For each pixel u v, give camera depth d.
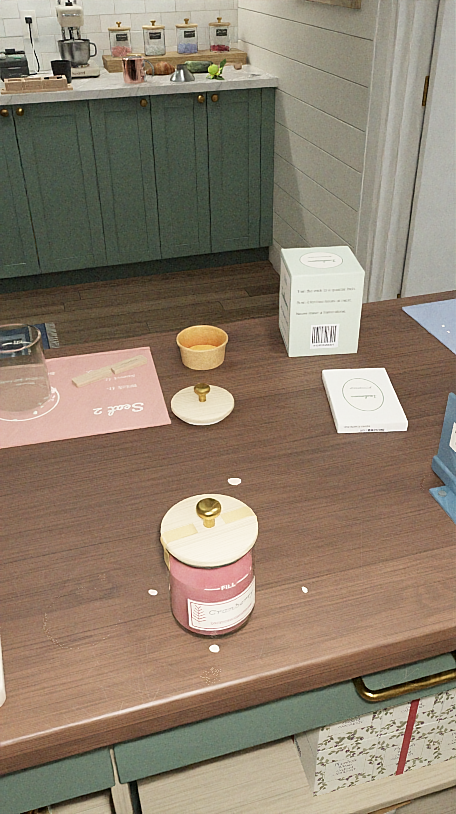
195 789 0.972
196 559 0.541
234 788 0.973
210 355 0.961
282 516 0.726
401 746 0.945
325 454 0.812
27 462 0.808
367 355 1.003
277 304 3.272
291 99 3.043
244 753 1.014
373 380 0.919
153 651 0.590
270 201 3.488
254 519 0.576
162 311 3.229
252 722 0.703
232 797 0.963
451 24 2.139
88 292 3.417
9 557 0.683
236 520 0.574
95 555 0.684
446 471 0.754
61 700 0.553
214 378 0.957
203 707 0.570
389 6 2.130
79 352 1.023
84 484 0.774
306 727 0.737
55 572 0.666
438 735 0.953
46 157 3.094
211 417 0.853
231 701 0.576
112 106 3.050
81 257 3.372
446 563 0.668
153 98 3.079
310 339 0.988
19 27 3.305
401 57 2.193
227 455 0.813
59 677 0.571
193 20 3.495
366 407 0.867
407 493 0.753
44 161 3.101
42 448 0.830
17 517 0.731
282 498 0.749
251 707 0.688
